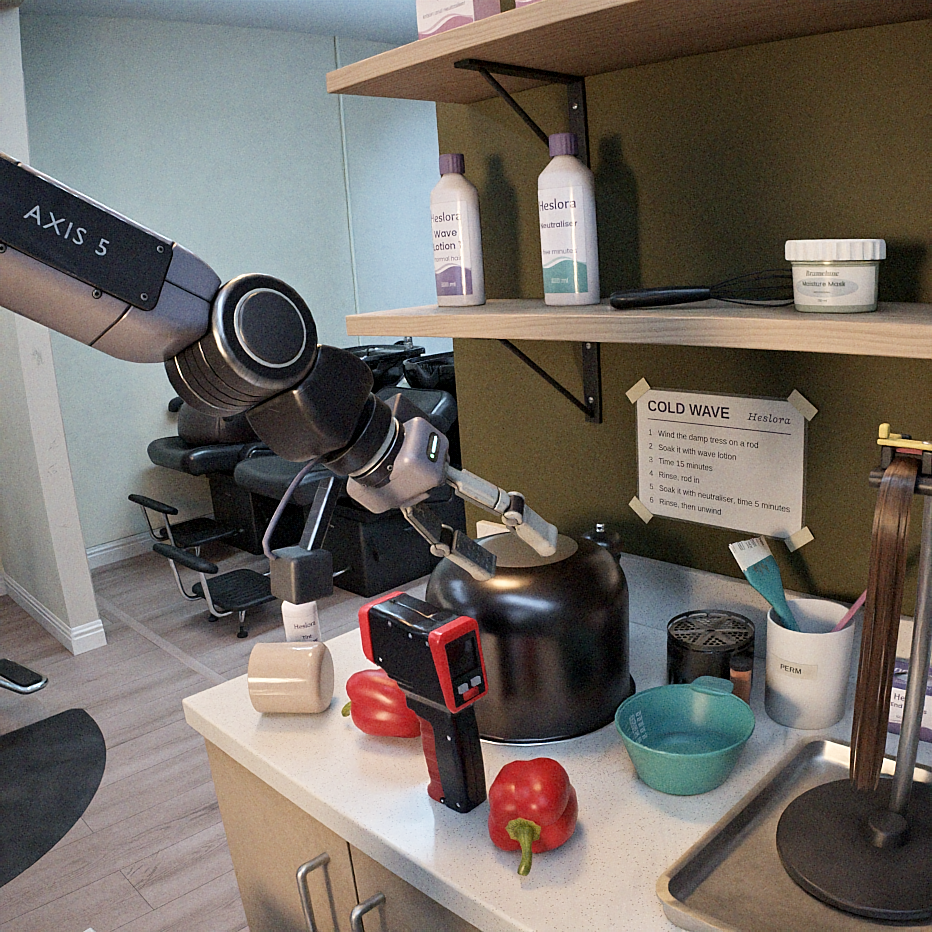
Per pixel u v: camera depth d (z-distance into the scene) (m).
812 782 0.737
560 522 1.201
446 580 0.889
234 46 4.329
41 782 2.290
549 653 0.836
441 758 0.748
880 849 0.613
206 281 0.380
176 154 4.208
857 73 0.771
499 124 1.116
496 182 1.144
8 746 2.486
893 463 0.518
